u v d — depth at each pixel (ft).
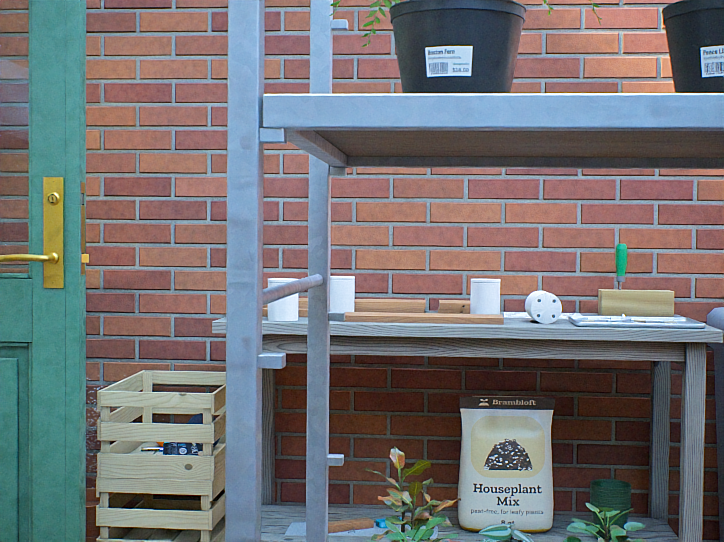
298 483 10.179
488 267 9.947
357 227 10.043
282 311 8.466
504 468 8.907
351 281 9.124
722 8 3.583
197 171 10.162
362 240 10.042
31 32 8.182
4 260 8.044
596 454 9.919
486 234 9.940
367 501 10.125
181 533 9.629
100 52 10.217
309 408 4.797
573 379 9.913
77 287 8.200
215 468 8.825
